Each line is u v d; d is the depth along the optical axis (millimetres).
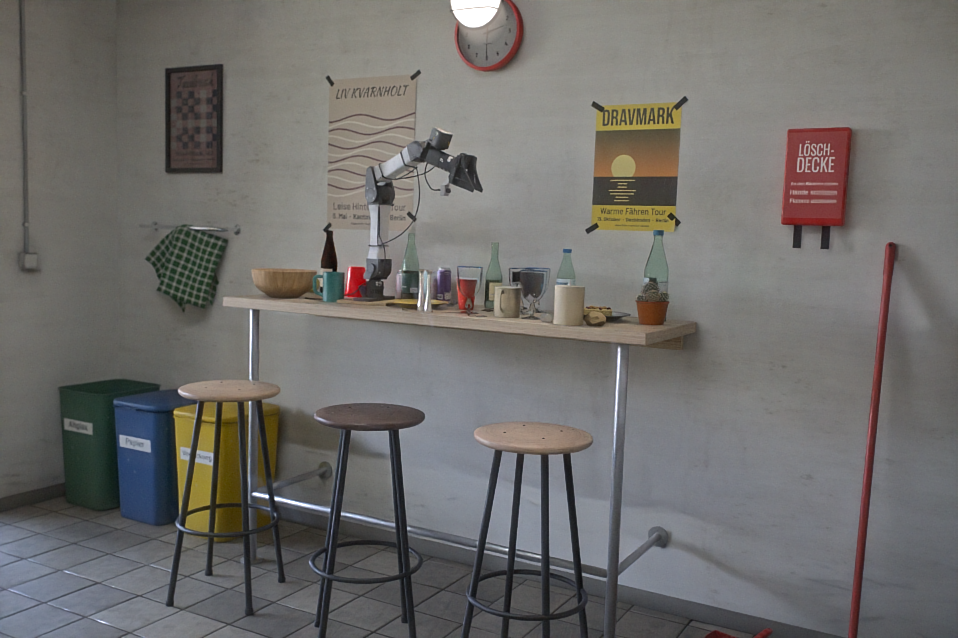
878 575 2735
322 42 3632
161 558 3415
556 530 3259
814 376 2787
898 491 2692
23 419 3955
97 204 4192
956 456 2611
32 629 2795
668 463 3035
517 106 3225
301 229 3750
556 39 3134
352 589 3179
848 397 2743
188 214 4065
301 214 3744
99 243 4217
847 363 2738
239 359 3970
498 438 2395
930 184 2598
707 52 2883
